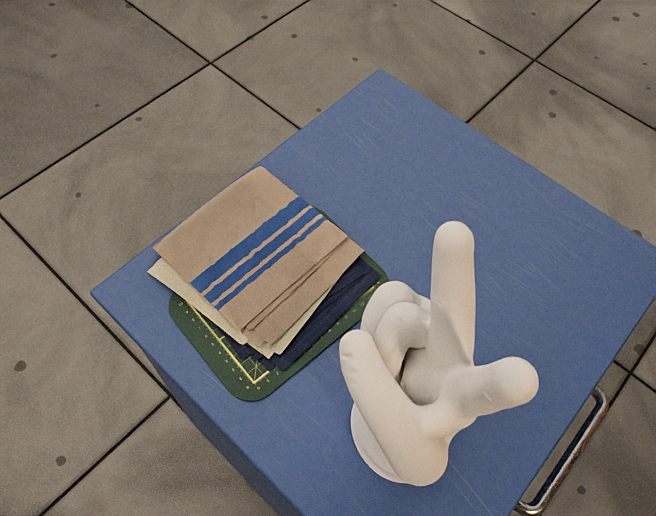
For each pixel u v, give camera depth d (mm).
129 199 1759
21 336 1516
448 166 590
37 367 1474
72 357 1492
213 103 1983
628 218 1803
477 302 510
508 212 563
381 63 2124
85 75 2026
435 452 294
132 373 1477
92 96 1975
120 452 1376
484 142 610
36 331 1525
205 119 1943
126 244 1675
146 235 1694
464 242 245
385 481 429
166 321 488
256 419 449
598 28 2285
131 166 1825
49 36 2123
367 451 422
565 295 518
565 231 554
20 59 2054
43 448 1373
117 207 1741
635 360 1557
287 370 468
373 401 277
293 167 581
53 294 1583
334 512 416
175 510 1315
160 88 2009
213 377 465
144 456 1373
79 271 1623
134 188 1781
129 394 1449
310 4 2285
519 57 2175
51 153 1838
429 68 2122
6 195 1754
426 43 2194
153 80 2028
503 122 1995
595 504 1361
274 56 2119
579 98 2074
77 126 1902
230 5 2261
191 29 2177
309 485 425
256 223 524
